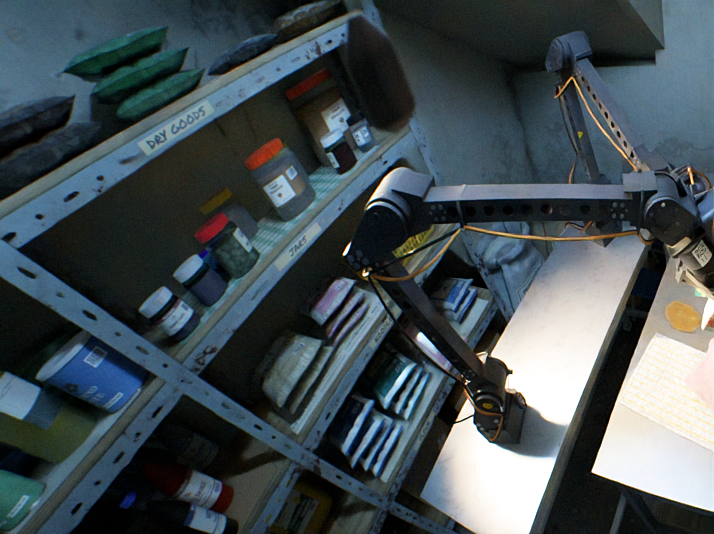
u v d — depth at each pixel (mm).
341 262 892
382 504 889
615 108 740
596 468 722
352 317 830
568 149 1914
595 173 985
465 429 755
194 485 405
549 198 428
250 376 648
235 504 486
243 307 473
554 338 920
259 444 589
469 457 714
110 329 239
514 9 1049
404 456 997
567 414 790
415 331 1125
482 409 634
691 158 1790
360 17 91
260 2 508
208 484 438
